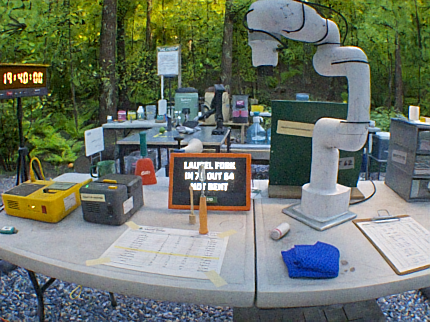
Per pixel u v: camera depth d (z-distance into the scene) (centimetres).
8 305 120.0
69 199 85.4
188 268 59.2
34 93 192.8
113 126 372.9
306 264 53.4
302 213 83.9
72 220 80.9
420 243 58.7
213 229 78.1
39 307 78.2
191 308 145.0
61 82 1307.7
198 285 53.4
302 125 99.1
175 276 56.4
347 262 57.9
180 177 90.9
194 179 90.5
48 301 134.7
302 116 97.8
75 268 56.3
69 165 445.7
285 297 50.7
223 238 72.7
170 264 60.6
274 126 101.2
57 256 60.1
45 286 84.1
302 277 54.5
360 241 66.7
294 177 108.6
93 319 127.9
